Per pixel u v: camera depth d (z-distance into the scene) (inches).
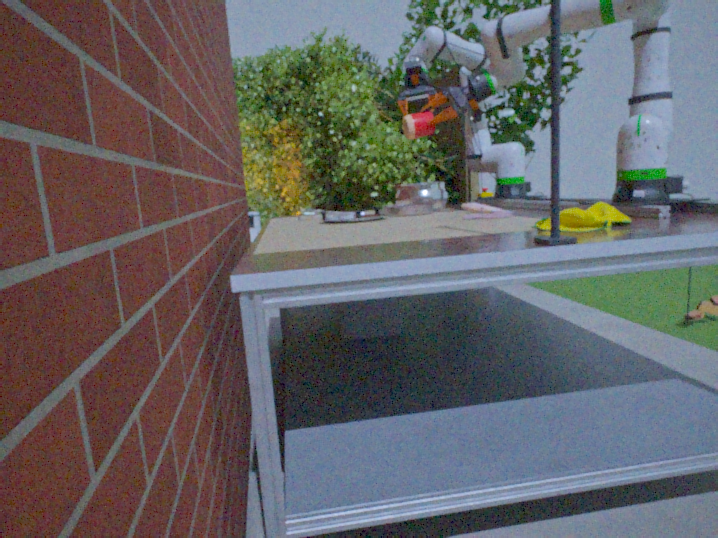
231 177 83.61
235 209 85.78
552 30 35.38
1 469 8.74
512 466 41.90
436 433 48.23
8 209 9.88
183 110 35.42
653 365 61.01
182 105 35.18
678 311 119.95
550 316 84.78
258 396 35.59
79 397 12.39
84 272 13.56
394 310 79.52
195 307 31.89
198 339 31.80
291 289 34.61
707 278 151.78
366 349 74.30
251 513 52.42
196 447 27.36
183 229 30.32
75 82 14.34
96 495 12.83
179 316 26.29
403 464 43.31
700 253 39.02
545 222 48.77
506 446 45.06
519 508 50.31
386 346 75.04
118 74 19.06
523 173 90.41
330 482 41.41
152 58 26.05
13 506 9.00
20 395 9.62
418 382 60.77
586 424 47.97
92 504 12.52
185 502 23.21
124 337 16.51
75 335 12.53
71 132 13.64
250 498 55.01
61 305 11.88
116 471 14.48
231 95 115.09
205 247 39.98
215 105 64.92
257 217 252.29
